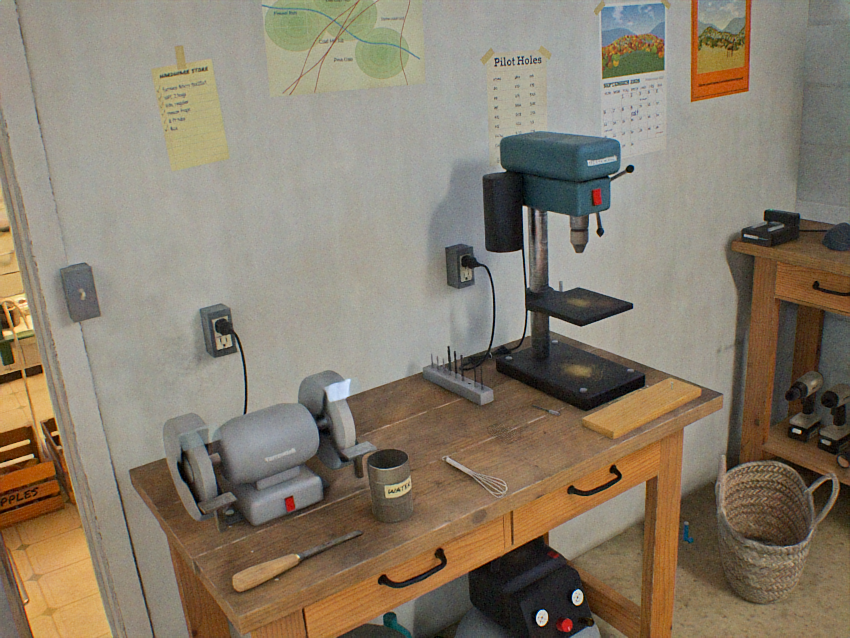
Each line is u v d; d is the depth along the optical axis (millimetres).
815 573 2558
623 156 2396
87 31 1501
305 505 1550
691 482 3027
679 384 1913
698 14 2436
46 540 3009
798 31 2745
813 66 2784
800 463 2813
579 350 2104
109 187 1595
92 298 1582
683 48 2435
